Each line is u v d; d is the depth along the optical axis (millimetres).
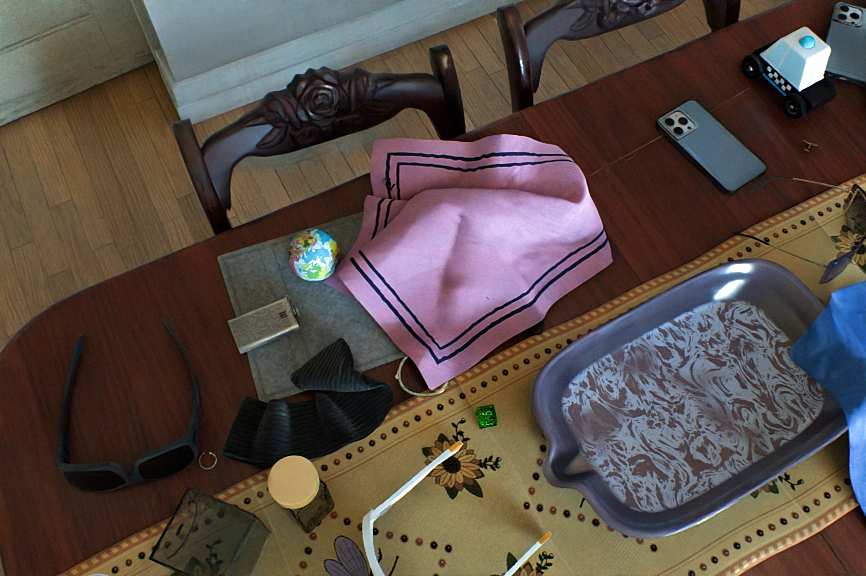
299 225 1039
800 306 944
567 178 967
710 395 924
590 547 854
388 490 881
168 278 1002
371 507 872
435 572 841
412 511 870
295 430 906
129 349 958
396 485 883
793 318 951
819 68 1088
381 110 1074
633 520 841
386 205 977
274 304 963
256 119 1025
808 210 1052
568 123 1119
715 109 1132
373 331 968
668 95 1143
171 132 2060
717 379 933
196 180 1031
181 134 1010
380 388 929
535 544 832
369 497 877
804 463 897
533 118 1123
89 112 2089
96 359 951
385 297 950
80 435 909
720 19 1224
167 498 876
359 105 1066
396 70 2161
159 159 2028
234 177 1997
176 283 999
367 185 1069
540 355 955
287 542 854
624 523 819
